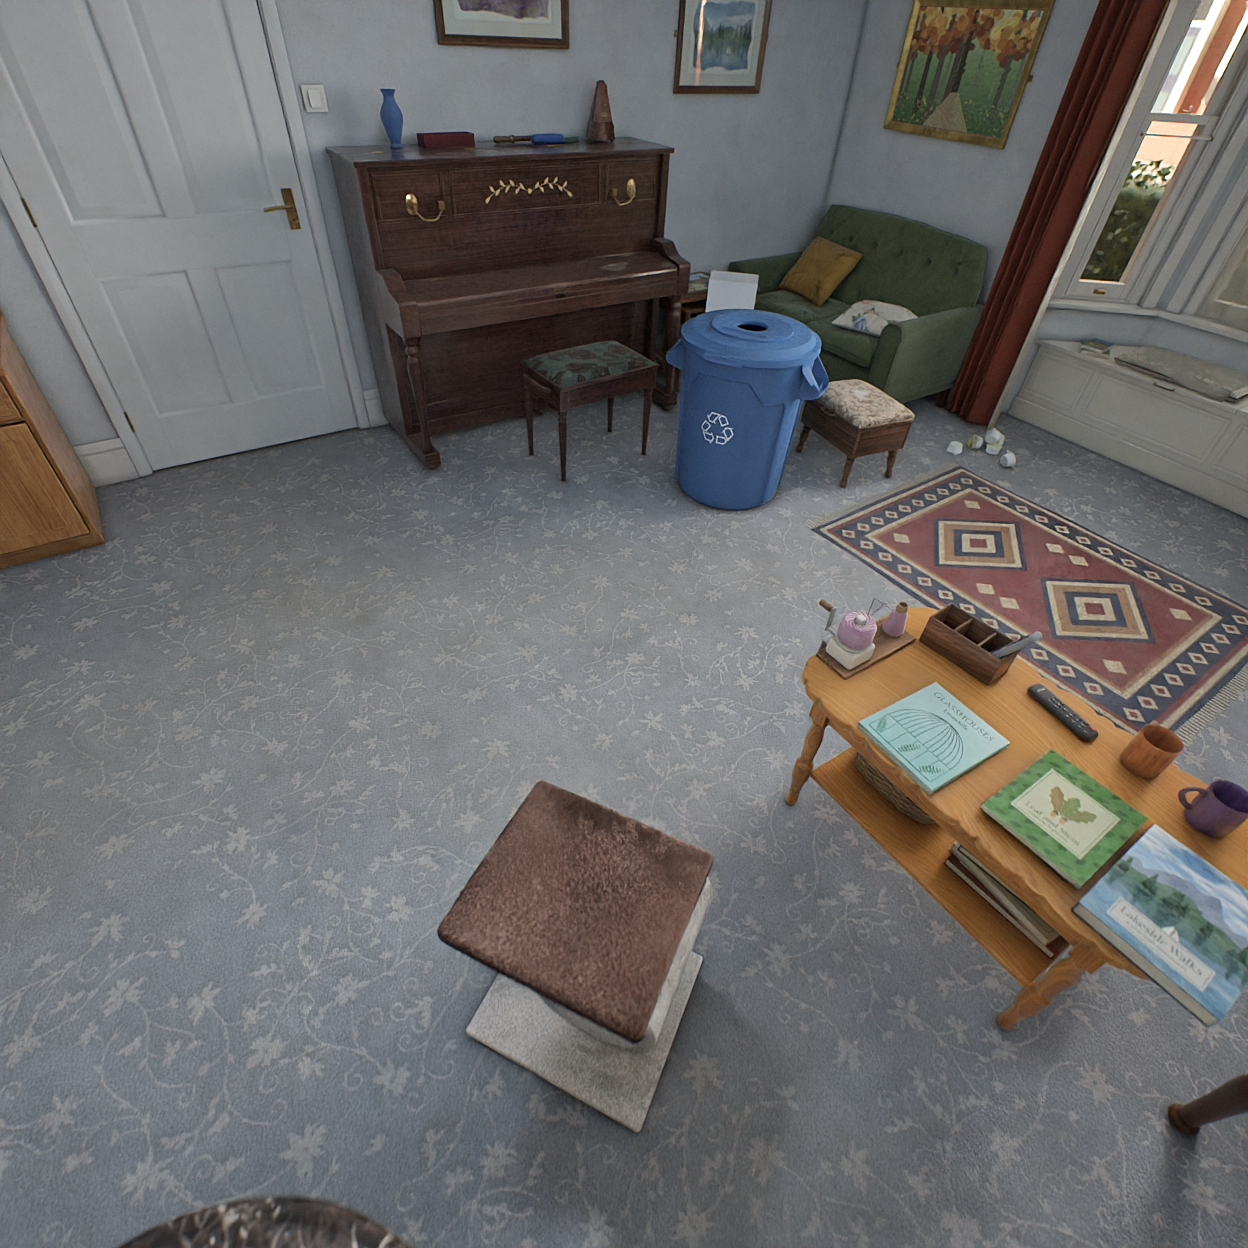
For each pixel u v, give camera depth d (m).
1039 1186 1.334
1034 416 3.945
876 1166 1.345
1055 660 2.462
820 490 3.297
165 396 2.993
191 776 1.937
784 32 3.586
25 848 1.754
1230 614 2.712
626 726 2.148
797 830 1.899
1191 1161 1.375
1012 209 3.508
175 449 3.133
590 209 3.193
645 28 3.200
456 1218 1.259
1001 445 3.753
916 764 1.446
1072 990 1.613
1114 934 1.181
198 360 2.983
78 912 1.640
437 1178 1.300
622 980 1.111
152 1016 1.482
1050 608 2.688
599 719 2.164
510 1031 1.471
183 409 3.067
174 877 1.716
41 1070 1.399
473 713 2.158
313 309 3.114
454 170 2.778
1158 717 2.277
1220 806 1.319
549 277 3.078
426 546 2.809
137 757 1.977
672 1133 1.370
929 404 4.123
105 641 2.318
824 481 3.364
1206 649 2.546
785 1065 1.469
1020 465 3.588
